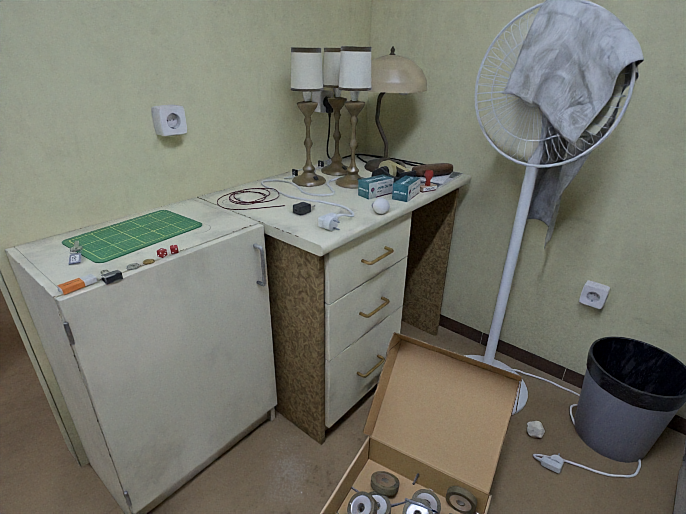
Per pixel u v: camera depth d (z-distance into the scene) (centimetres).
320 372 118.2
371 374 140.6
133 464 98.7
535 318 158.1
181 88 112.0
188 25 108.3
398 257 129.5
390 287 131.6
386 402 124.0
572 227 138.5
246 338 115.2
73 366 86.1
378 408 123.0
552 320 154.0
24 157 90.3
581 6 93.5
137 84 103.2
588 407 129.8
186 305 96.3
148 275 86.6
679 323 128.0
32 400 146.7
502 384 113.0
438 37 145.8
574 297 146.0
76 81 93.3
